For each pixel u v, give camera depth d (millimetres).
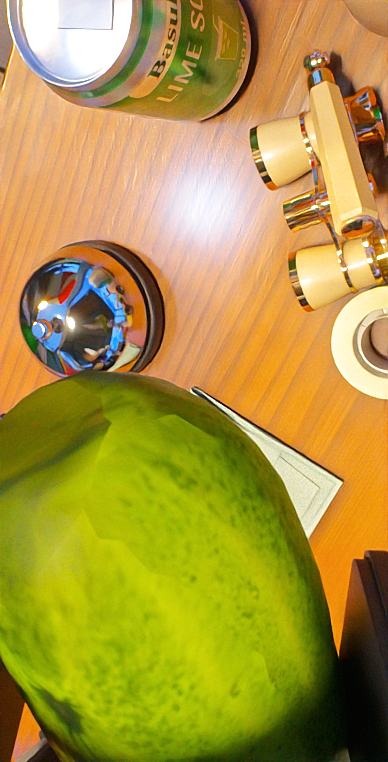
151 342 421
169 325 428
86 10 283
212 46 324
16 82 432
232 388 421
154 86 304
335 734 114
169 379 436
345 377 371
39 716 98
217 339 417
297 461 410
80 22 285
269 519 92
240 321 409
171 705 88
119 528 80
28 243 455
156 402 88
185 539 83
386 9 303
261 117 379
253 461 93
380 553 114
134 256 427
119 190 421
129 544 80
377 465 396
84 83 288
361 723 110
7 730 114
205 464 86
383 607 106
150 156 409
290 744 102
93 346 401
